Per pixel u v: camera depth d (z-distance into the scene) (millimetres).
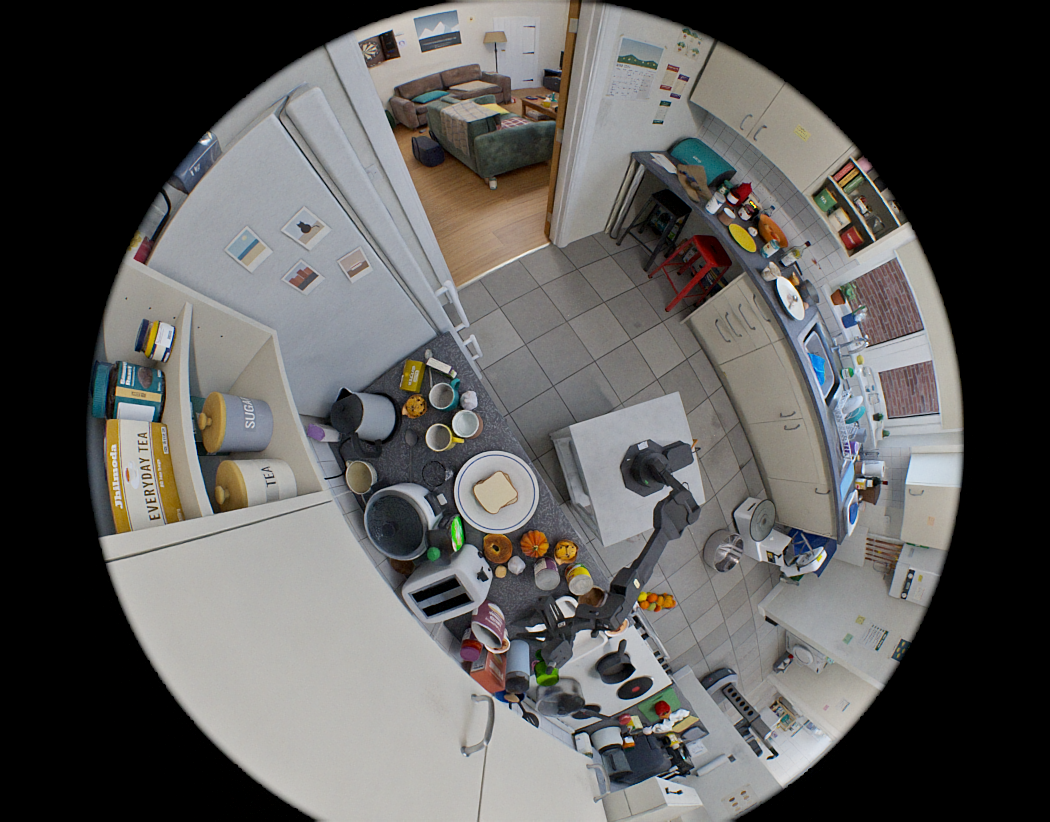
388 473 904
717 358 1685
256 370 374
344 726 121
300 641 167
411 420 911
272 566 197
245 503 242
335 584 278
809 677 1092
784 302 922
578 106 614
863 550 907
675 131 796
